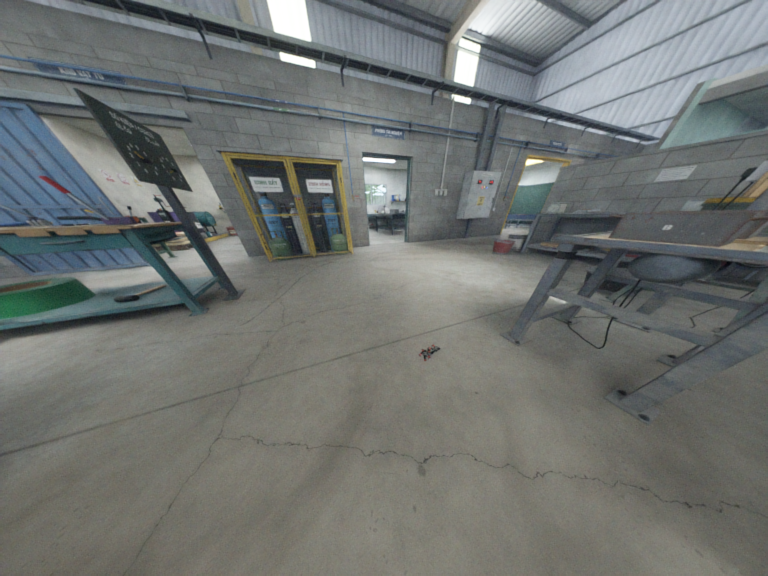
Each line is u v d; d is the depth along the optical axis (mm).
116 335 1137
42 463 547
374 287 1771
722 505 443
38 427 643
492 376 798
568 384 754
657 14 4937
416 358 906
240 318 1292
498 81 7148
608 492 467
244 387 774
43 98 1753
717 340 475
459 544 399
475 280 1888
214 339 1079
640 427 602
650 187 2107
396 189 7804
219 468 528
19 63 1662
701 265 525
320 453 556
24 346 1057
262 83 2231
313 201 3106
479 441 576
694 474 494
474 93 2982
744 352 445
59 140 1929
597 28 5843
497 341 1009
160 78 1961
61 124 3188
